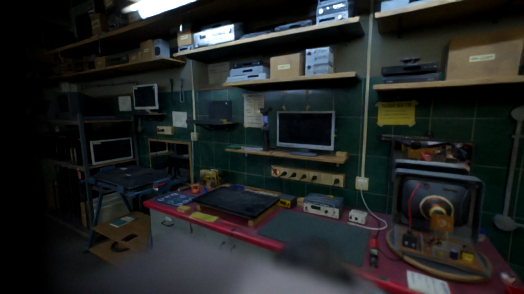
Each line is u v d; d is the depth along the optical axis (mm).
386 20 1223
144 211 3055
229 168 2192
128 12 2273
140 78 2730
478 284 921
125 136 2907
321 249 266
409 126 1403
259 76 1610
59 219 52
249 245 1302
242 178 2124
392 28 1340
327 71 1382
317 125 1573
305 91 1713
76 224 2856
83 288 161
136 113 2474
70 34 3154
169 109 2530
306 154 1600
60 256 52
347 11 1265
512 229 1203
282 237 1232
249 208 1455
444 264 979
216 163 2268
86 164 2442
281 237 1232
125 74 2879
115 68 2542
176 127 2507
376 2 1409
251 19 1867
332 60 1445
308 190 1802
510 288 832
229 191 1768
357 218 1396
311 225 1363
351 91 1548
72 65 2997
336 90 1598
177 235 227
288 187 1890
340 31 1349
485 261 1007
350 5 1329
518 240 1229
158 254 197
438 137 1337
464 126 1272
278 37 1505
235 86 1856
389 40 1399
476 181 1124
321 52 1386
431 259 989
